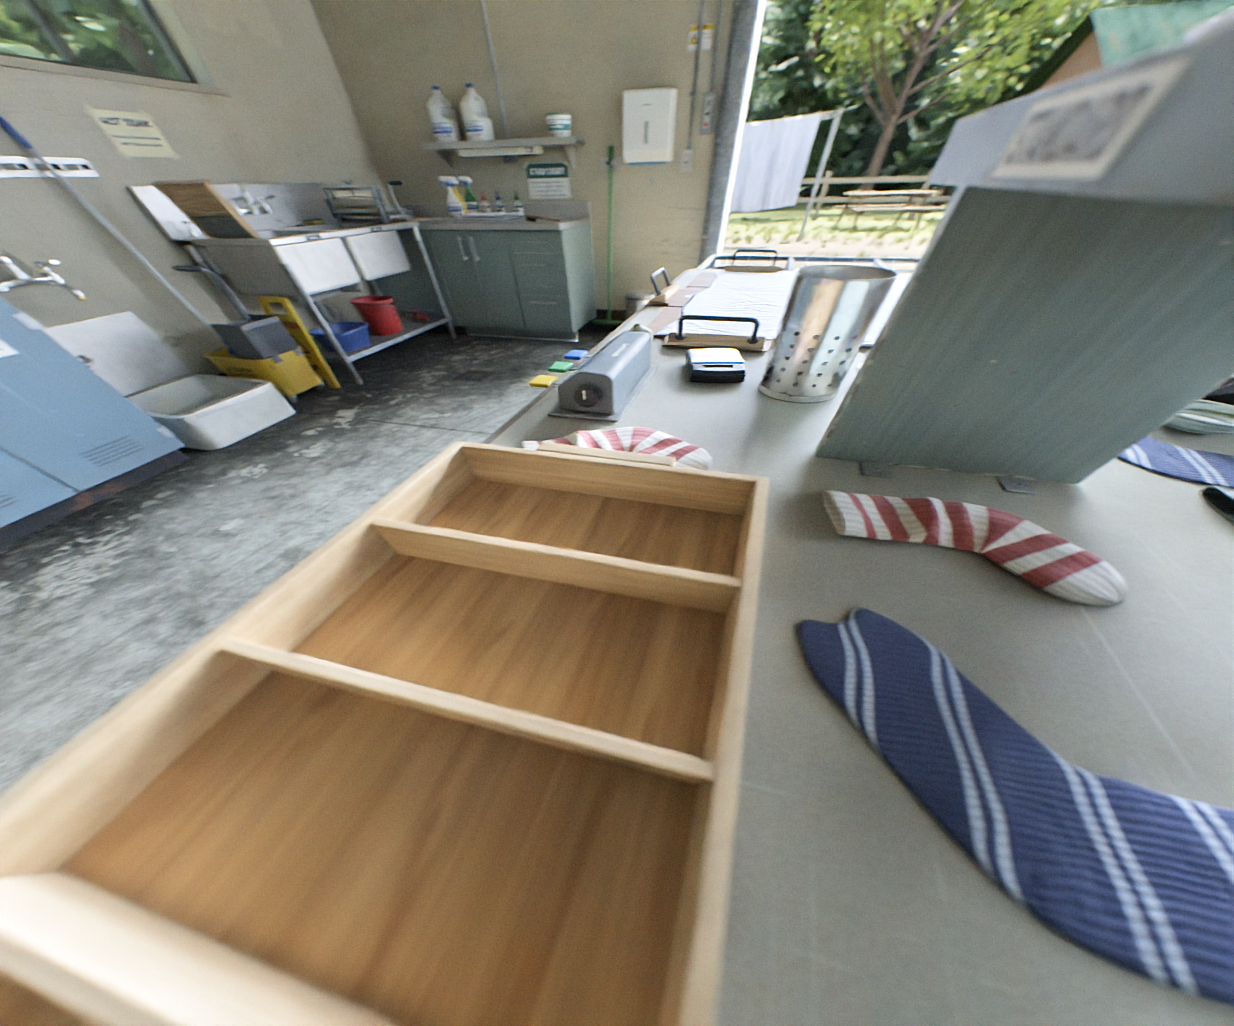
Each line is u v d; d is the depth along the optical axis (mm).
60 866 173
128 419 1654
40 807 162
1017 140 159
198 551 1449
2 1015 143
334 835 180
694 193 2657
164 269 2076
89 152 1765
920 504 343
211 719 216
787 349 481
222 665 214
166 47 1983
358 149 2821
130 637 1176
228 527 1548
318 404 2402
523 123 2572
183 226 2078
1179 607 272
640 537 327
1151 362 287
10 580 1357
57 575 1370
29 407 1414
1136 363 289
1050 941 156
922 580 294
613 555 312
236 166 2236
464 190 2955
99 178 1808
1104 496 366
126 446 1667
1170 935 154
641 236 2929
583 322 3262
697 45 2135
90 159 1772
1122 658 245
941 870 172
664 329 763
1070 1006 143
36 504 1485
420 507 330
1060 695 228
